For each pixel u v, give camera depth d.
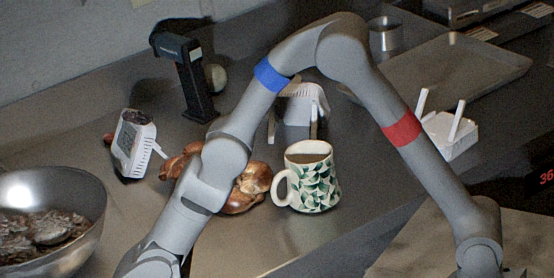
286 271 1.759
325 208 1.845
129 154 2.006
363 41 1.356
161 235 1.571
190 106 2.179
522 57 2.162
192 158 1.527
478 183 1.930
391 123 1.427
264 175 1.891
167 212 1.561
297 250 1.777
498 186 1.997
